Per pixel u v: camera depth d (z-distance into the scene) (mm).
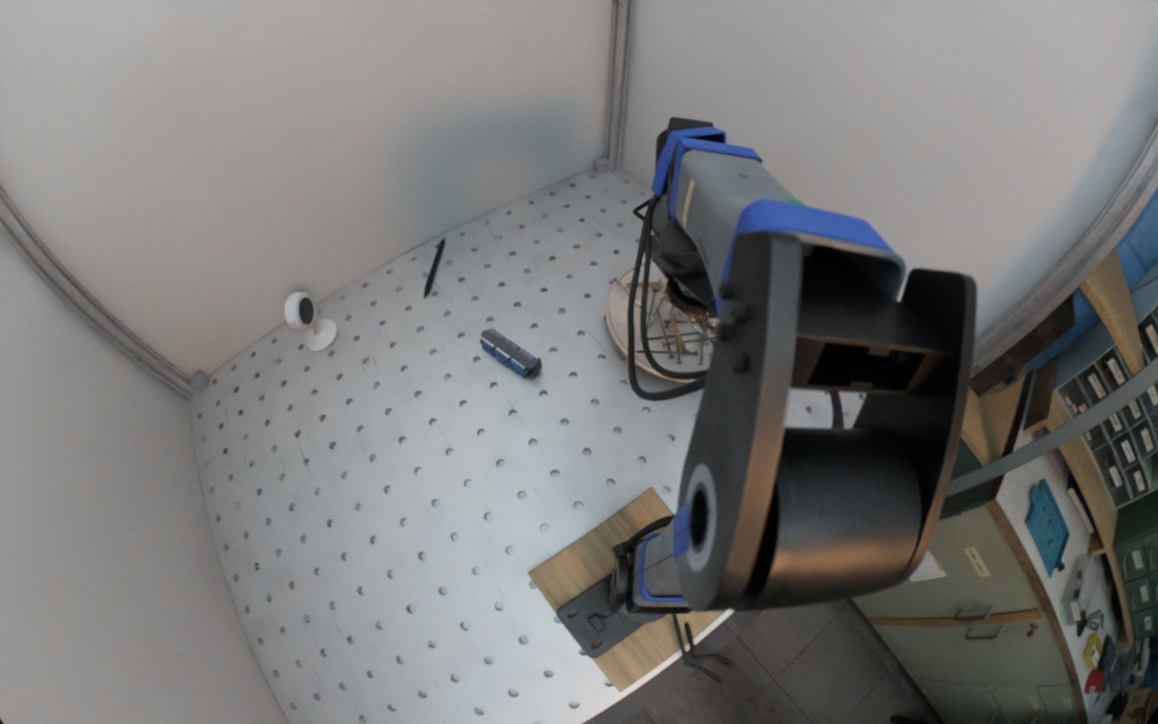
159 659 190
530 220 765
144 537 287
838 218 124
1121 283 231
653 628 400
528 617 423
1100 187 136
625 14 548
